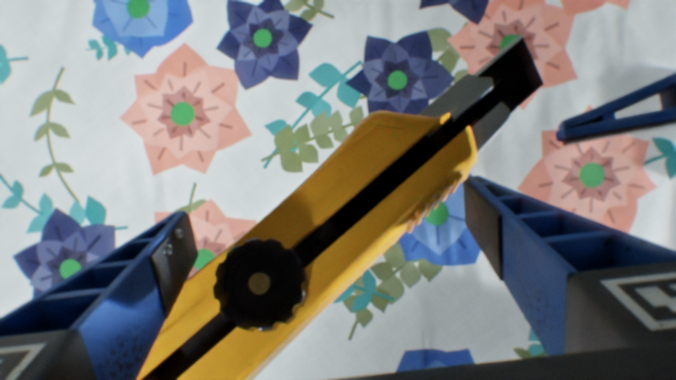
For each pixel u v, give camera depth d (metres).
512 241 0.116
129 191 0.415
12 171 0.418
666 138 0.402
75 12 0.417
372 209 0.148
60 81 0.417
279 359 0.411
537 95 0.405
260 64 0.412
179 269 0.142
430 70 0.408
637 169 0.403
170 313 0.132
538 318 0.105
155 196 0.414
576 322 0.086
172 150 0.414
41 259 0.417
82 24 0.417
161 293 0.127
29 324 0.103
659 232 0.402
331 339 0.409
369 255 0.145
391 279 0.408
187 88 0.414
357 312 0.409
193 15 0.414
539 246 0.100
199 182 0.413
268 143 0.412
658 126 0.105
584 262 0.103
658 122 0.105
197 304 0.142
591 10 0.404
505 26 0.406
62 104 0.417
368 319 0.409
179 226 0.146
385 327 0.408
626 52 0.403
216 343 0.142
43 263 0.417
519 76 0.168
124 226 0.415
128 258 0.132
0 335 0.097
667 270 0.085
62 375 0.084
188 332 0.140
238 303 0.134
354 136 0.155
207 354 0.138
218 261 0.146
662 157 0.402
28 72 0.418
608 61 0.404
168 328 0.141
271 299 0.134
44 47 0.418
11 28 0.419
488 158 0.406
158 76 0.415
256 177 0.412
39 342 0.088
